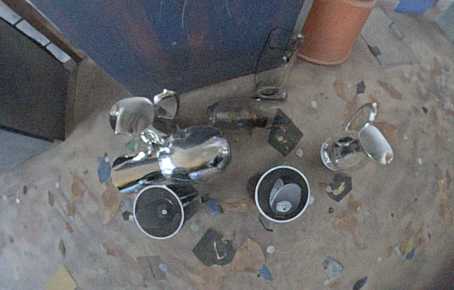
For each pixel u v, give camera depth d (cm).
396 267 44.2
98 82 63.7
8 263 42.6
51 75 53.2
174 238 50.0
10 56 32.7
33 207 50.5
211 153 39.6
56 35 48.0
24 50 38.4
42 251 45.9
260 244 49.5
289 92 61.0
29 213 49.7
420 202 50.0
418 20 79.1
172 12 26.7
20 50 36.6
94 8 19.1
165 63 40.2
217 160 40.6
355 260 46.5
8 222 47.8
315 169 54.7
